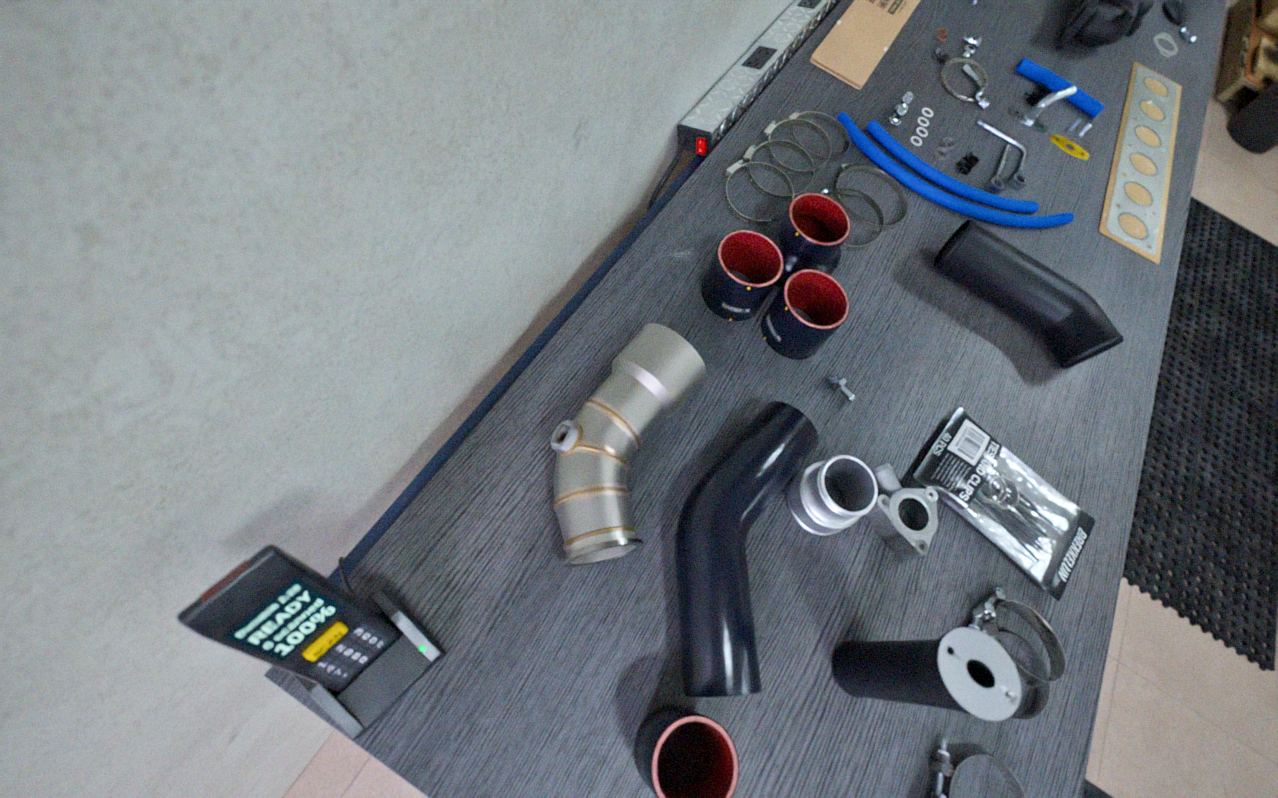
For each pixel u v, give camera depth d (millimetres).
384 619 482
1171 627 1569
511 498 589
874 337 764
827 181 867
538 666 532
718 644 503
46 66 201
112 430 307
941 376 759
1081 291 763
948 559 655
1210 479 1789
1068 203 956
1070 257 903
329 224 360
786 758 541
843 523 608
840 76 973
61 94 209
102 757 475
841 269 801
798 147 844
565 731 516
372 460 602
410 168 397
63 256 239
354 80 316
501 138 473
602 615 561
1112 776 1378
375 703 474
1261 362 2062
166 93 239
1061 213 920
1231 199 2446
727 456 593
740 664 499
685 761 524
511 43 416
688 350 591
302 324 390
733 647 503
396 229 421
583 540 518
